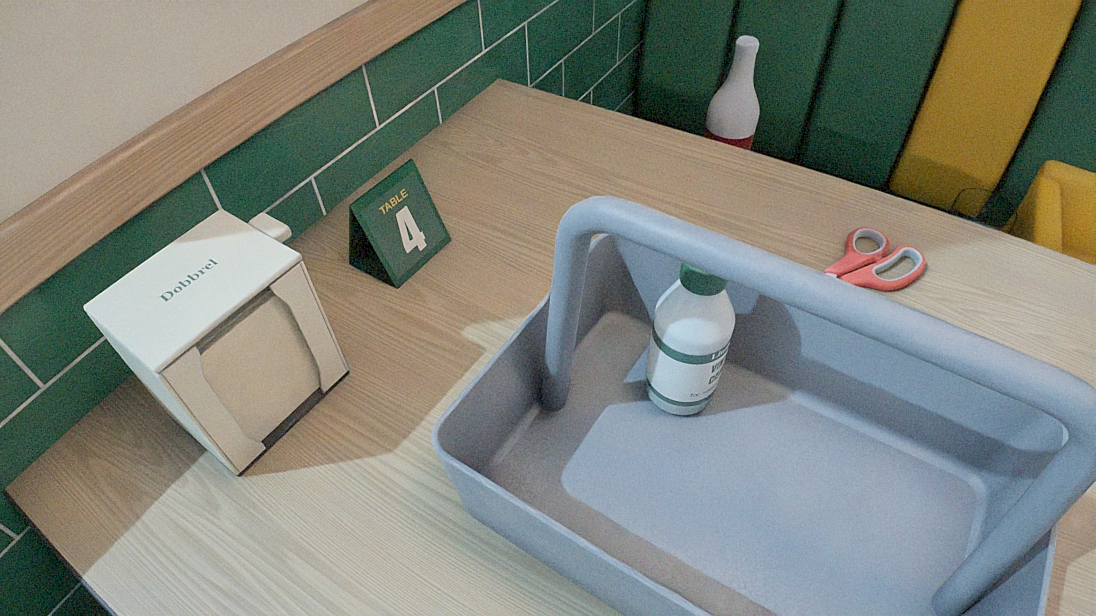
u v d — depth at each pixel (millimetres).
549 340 425
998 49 887
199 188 524
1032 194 864
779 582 395
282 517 439
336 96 620
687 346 418
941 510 422
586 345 532
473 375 520
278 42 547
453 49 750
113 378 512
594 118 781
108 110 438
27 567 488
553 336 417
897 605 380
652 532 422
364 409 500
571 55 1012
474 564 415
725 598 390
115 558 416
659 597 317
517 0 826
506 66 862
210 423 415
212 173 530
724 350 431
